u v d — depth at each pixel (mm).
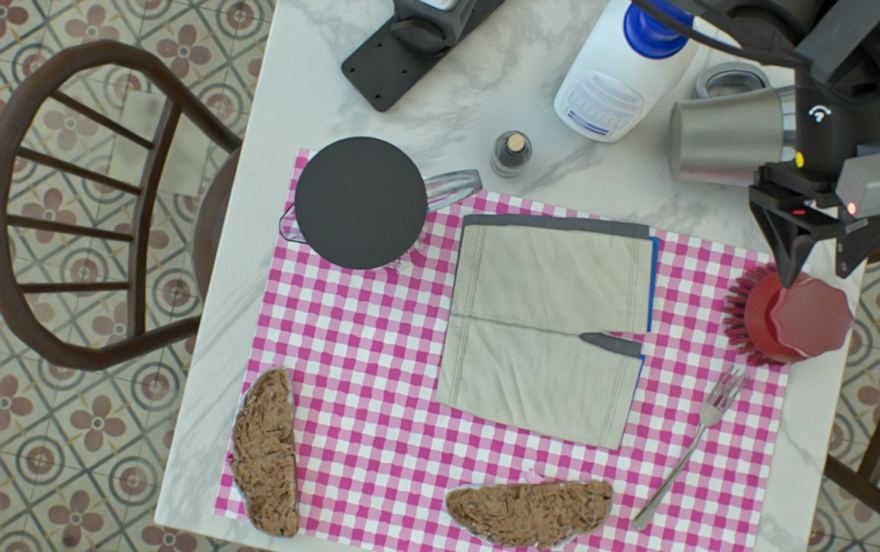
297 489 800
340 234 587
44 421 1555
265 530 787
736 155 732
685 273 813
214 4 1585
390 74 812
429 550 803
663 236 815
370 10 825
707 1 442
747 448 806
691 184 817
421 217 588
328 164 589
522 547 803
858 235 544
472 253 807
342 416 808
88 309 1563
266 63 823
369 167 589
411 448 806
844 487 964
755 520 804
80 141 1575
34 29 1584
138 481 1550
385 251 587
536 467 806
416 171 589
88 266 1566
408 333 811
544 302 803
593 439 801
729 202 817
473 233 807
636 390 808
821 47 426
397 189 589
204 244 1106
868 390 1555
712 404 806
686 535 803
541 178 818
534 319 804
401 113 821
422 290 813
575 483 791
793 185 503
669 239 815
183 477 807
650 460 806
